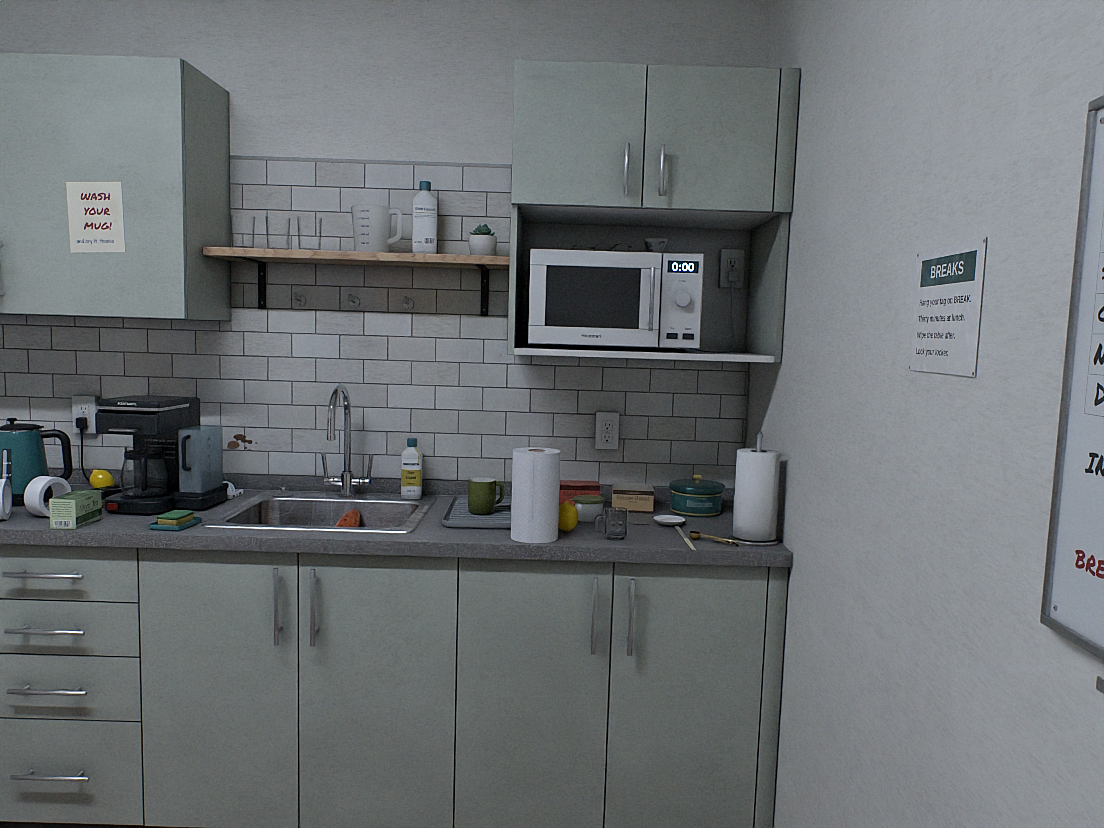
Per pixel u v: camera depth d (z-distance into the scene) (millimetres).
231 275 2702
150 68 2315
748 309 2691
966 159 1299
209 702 2241
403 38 2634
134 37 2632
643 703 2244
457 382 2739
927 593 1389
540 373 2736
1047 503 1057
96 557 2199
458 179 2671
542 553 2174
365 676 2235
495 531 2306
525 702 2243
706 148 2262
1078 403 980
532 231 2687
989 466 1202
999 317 1187
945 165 1371
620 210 2349
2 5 2621
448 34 2632
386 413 2749
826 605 1901
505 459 2767
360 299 2710
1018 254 1142
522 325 2718
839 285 1879
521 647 2227
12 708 2242
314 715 2246
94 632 2221
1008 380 1158
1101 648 920
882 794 1550
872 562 1633
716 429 2756
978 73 1270
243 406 2746
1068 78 1040
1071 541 985
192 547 2171
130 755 2257
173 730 2250
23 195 2351
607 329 2341
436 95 2652
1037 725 1064
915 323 1461
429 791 2269
